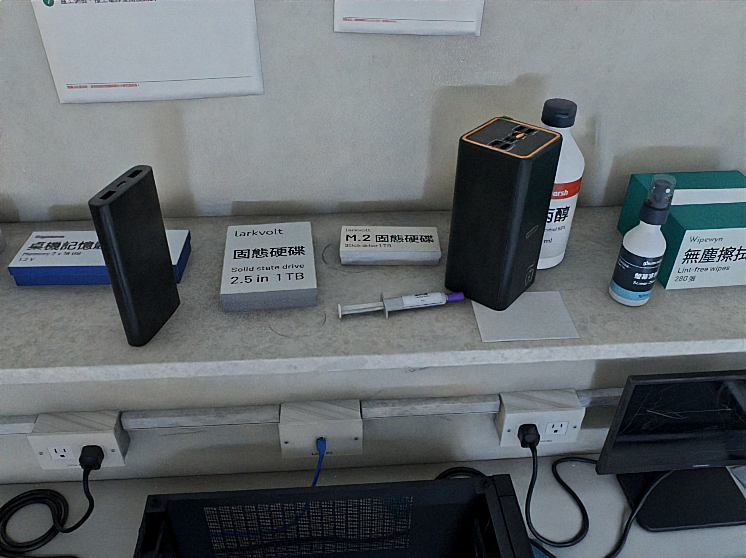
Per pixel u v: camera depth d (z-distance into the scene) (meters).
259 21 0.613
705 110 0.706
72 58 0.617
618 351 0.569
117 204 0.479
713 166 0.750
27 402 0.891
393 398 0.943
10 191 0.698
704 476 1.010
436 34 0.631
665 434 0.887
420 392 0.940
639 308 0.607
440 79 0.662
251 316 0.588
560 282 0.639
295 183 0.721
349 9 0.611
